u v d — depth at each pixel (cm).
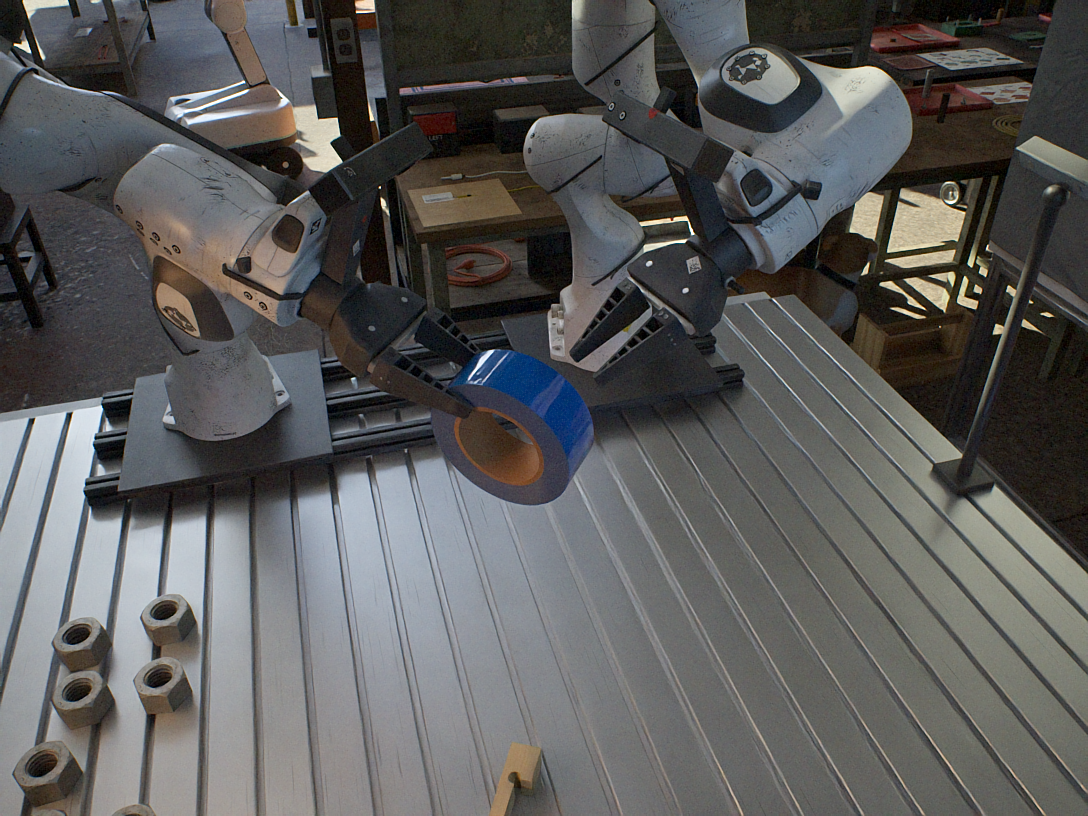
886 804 88.3
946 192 422.9
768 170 73.0
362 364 71.7
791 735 94.8
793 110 74.0
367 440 132.5
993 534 118.4
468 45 257.0
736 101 75.6
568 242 337.4
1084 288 190.5
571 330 143.9
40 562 117.4
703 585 112.1
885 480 127.6
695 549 117.2
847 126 72.5
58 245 407.0
